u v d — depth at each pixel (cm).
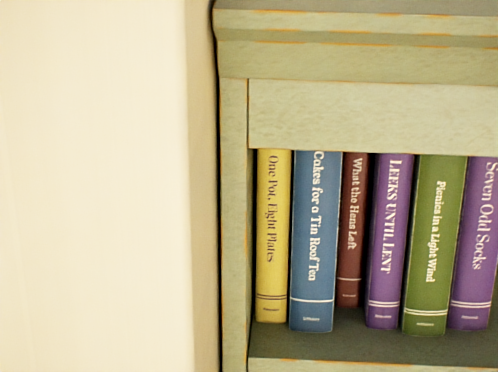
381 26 60.4
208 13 62.3
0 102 53.3
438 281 80.2
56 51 51.6
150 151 54.2
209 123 65.7
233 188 71.7
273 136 69.4
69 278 58.8
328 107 68.0
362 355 80.4
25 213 56.7
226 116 68.9
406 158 75.8
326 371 80.1
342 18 60.3
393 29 60.5
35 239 57.6
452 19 59.7
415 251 79.1
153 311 59.5
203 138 62.1
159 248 57.3
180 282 58.3
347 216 82.6
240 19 60.8
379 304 82.7
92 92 52.7
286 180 78.0
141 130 53.6
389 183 77.0
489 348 81.4
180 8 50.1
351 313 86.3
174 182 55.0
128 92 52.5
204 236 65.1
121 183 55.3
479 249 79.7
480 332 83.6
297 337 82.8
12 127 54.1
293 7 60.9
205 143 63.5
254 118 68.8
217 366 79.9
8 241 57.8
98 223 56.7
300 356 80.2
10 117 53.8
